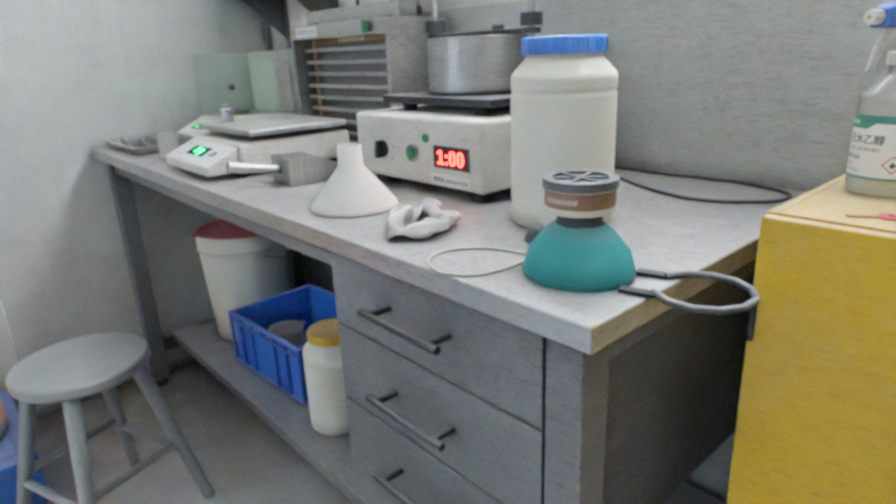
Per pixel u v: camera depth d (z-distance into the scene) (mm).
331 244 895
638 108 1218
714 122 1112
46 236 1909
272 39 2265
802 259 627
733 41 1054
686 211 929
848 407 628
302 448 1480
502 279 688
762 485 720
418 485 930
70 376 1337
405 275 770
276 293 2046
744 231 822
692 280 685
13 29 1749
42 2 1782
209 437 1852
